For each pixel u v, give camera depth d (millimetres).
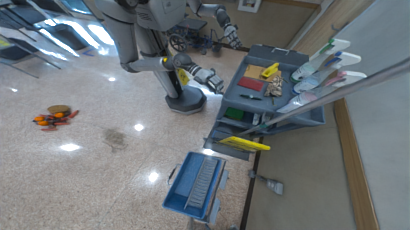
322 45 1041
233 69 2078
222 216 993
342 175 462
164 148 1272
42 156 1167
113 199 1015
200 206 866
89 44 2225
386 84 460
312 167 597
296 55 838
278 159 885
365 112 485
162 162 1195
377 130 424
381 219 331
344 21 900
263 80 689
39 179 1064
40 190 1022
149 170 1150
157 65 485
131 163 1175
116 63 1997
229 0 1681
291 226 563
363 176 401
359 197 388
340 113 580
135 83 1769
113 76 1824
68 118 1402
